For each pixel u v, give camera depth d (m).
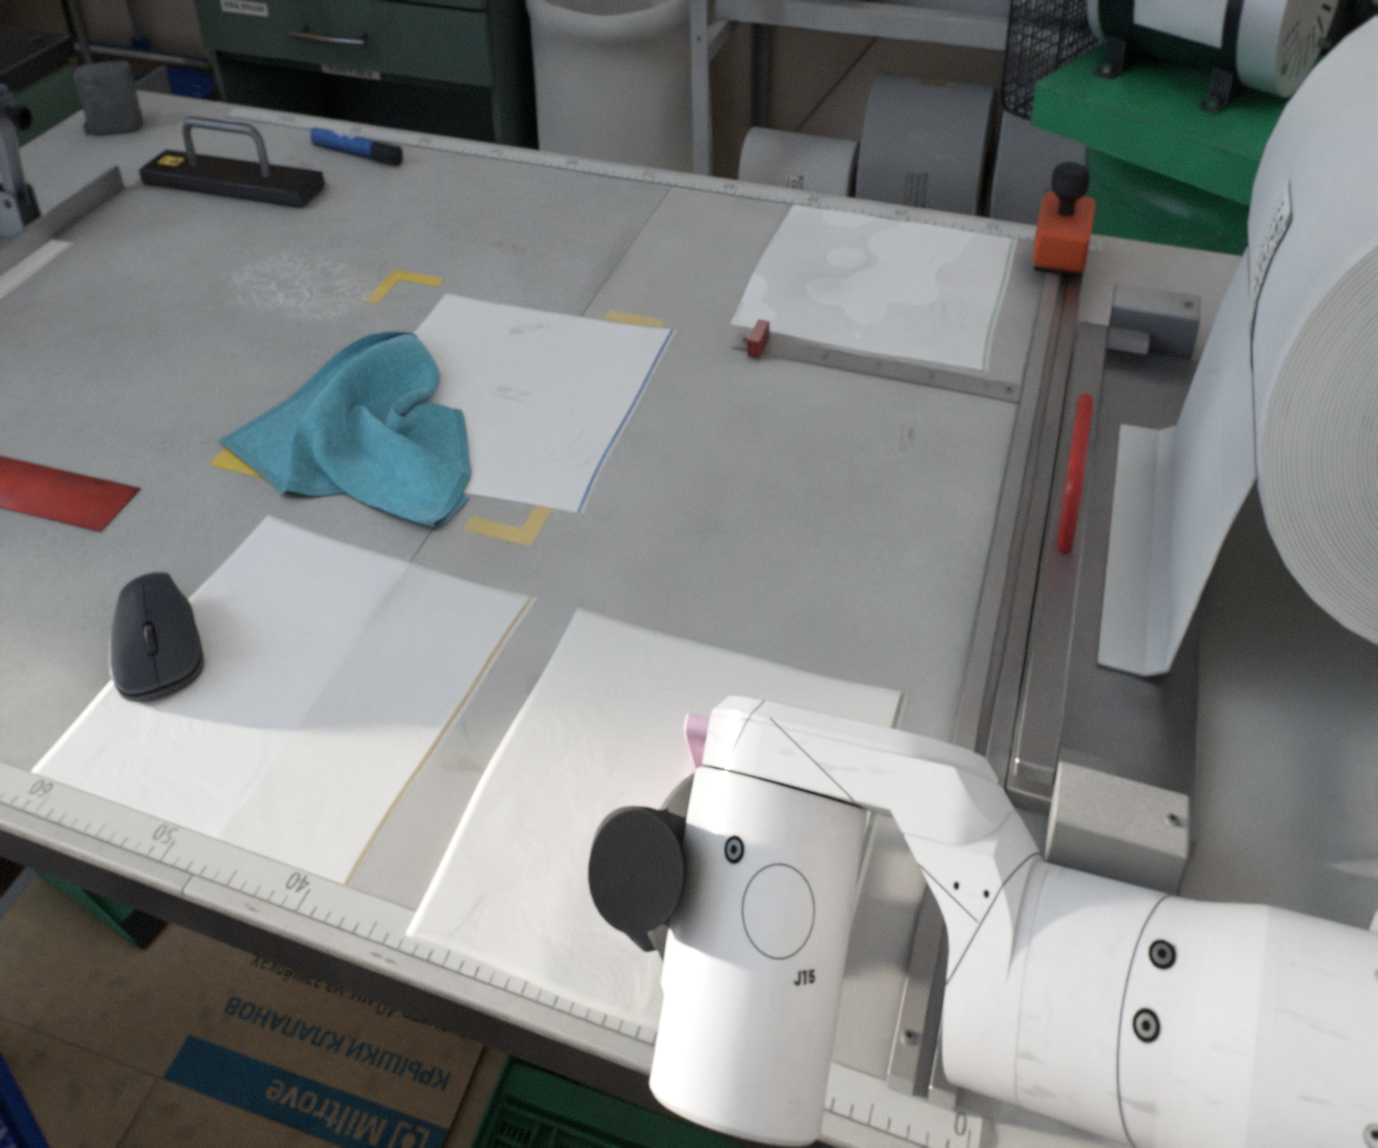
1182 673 0.800
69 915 1.495
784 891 0.416
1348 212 0.661
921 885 0.706
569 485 0.979
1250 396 0.762
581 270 1.228
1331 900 0.691
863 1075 0.625
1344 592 0.718
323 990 1.414
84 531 0.955
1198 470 0.847
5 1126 0.859
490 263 1.243
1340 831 0.724
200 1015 1.395
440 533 0.942
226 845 0.738
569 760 0.775
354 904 0.706
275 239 1.293
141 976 1.433
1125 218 1.566
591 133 2.633
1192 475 0.863
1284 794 0.744
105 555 0.934
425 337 1.144
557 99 2.638
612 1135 1.219
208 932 0.727
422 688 0.826
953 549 0.913
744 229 1.281
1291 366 0.665
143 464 1.016
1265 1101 0.338
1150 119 1.395
